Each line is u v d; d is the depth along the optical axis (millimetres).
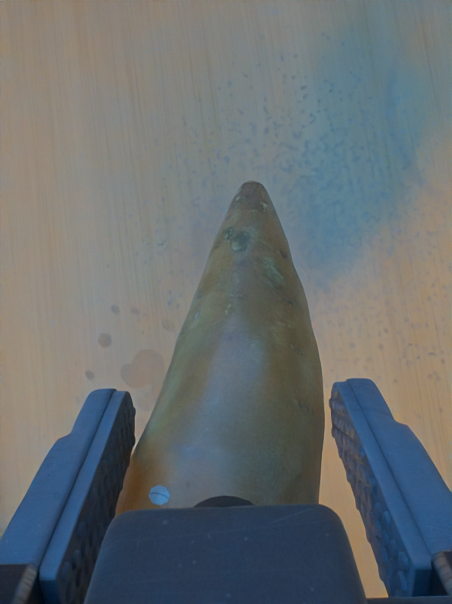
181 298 256
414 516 79
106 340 264
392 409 228
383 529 86
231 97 259
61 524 83
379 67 242
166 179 263
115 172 270
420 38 239
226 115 258
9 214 284
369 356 233
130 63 274
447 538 74
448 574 68
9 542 79
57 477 93
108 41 278
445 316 226
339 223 241
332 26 249
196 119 262
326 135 246
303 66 251
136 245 264
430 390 225
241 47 260
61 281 273
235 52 260
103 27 279
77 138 277
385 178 237
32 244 279
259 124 254
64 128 280
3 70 292
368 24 245
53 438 266
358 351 234
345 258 239
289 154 249
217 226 255
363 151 241
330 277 240
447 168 231
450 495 83
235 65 259
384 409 109
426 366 227
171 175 263
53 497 88
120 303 263
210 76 262
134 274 263
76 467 95
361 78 244
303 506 50
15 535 80
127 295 263
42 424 268
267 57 256
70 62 282
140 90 271
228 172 256
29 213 281
